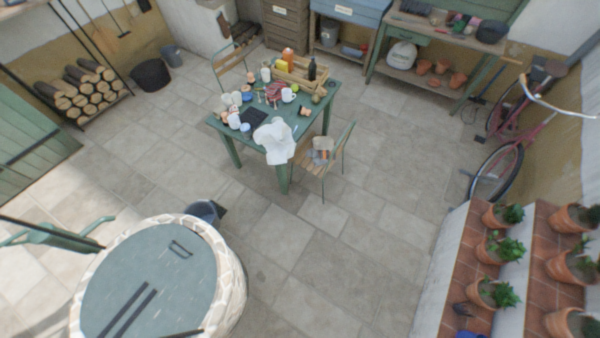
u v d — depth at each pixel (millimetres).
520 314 1267
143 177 2446
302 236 2135
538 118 2507
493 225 1635
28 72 2408
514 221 1522
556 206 1517
